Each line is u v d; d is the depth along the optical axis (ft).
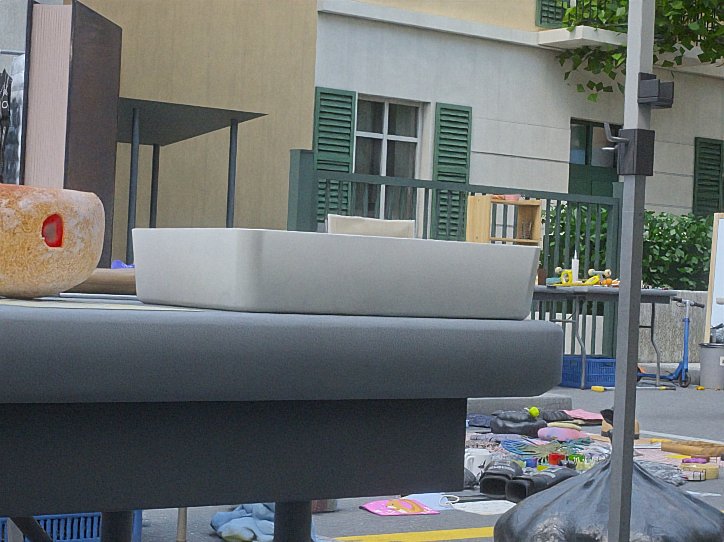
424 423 3.098
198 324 2.633
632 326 8.392
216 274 2.883
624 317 8.400
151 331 2.580
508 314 3.130
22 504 2.596
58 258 2.836
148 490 2.736
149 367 2.579
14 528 10.220
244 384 2.689
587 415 28.190
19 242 2.802
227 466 2.830
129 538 4.084
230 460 2.834
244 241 2.805
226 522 14.568
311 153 37.451
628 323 8.376
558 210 42.470
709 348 40.461
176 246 3.009
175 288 3.021
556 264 42.469
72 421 2.647
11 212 2.802
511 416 25.065
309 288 2.868
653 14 8.425
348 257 2.907
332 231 29.853
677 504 9.490
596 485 9.488
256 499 2.869
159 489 2.748
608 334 43.620
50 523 12.977
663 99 8.271
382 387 2.870
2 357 2.426
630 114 8.411
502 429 25.035
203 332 2.638
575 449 23.413
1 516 2.575
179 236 2.997
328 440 2.961
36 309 2.476
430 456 3.109
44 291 2.876
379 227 30.463
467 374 2.984
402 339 2.890
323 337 2.784
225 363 2.665
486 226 37.038
